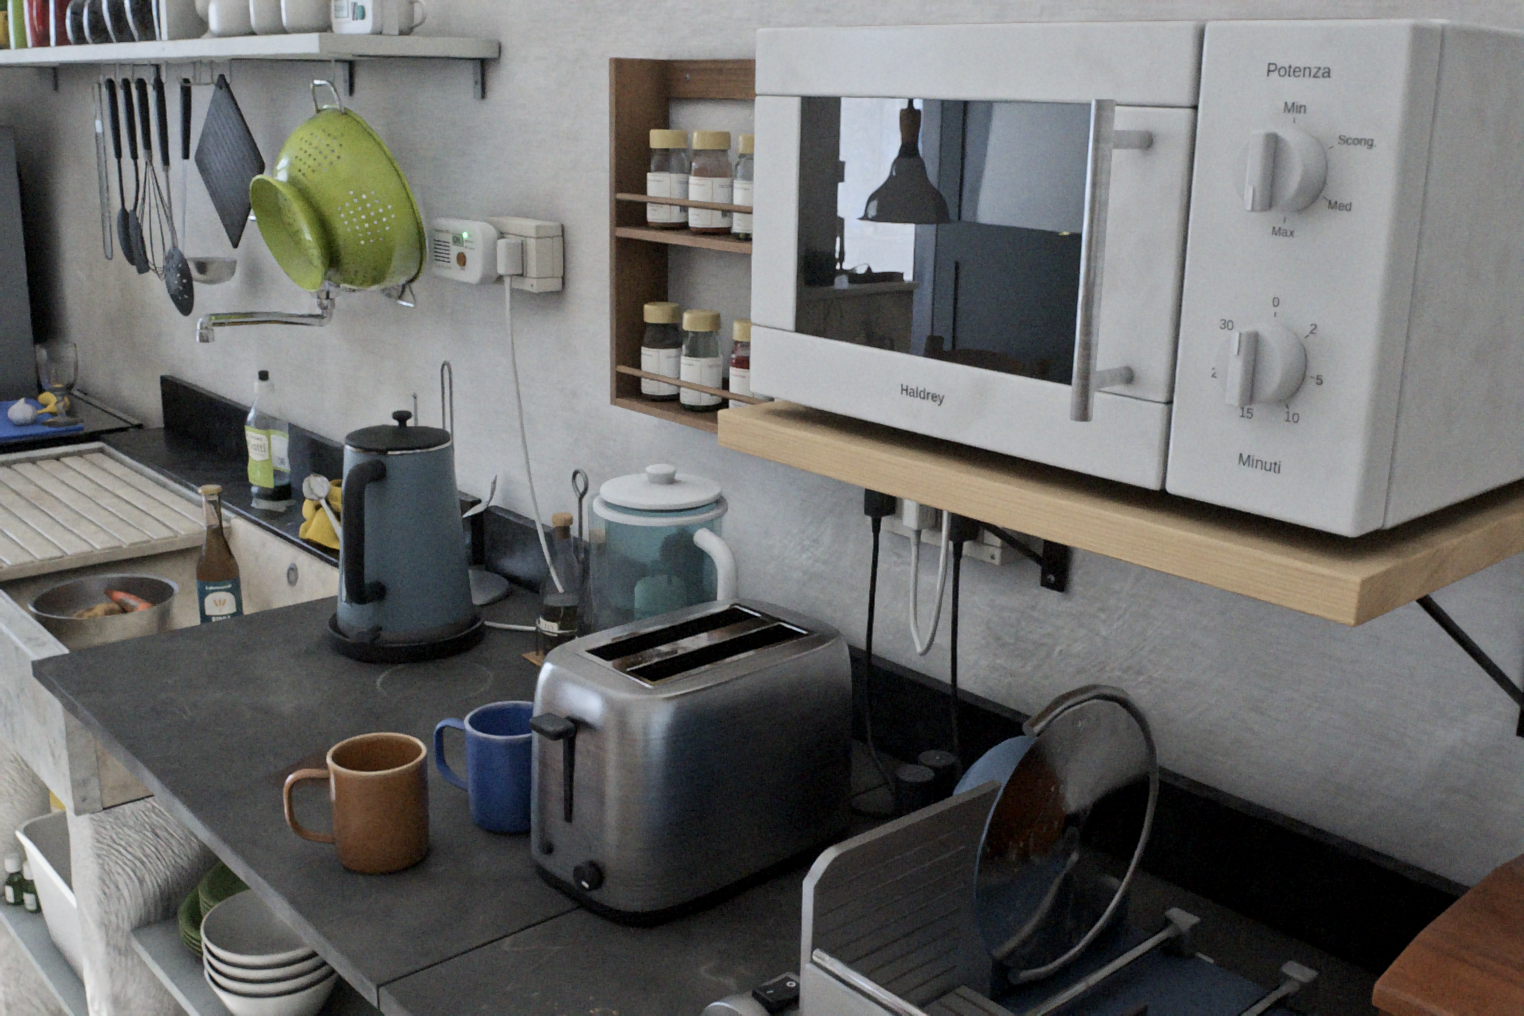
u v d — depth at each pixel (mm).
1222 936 1170
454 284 2013
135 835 1765
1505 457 828
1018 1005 1019
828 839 1283
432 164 2008
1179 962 1073
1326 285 713
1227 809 1197
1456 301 743
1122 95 781
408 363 2144
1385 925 1106
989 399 882
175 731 1498
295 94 2279
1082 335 771
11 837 2255
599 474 1826
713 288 1611
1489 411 799
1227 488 771
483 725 1346
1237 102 732
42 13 2455
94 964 1800
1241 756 1206
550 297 1845
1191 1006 1020
